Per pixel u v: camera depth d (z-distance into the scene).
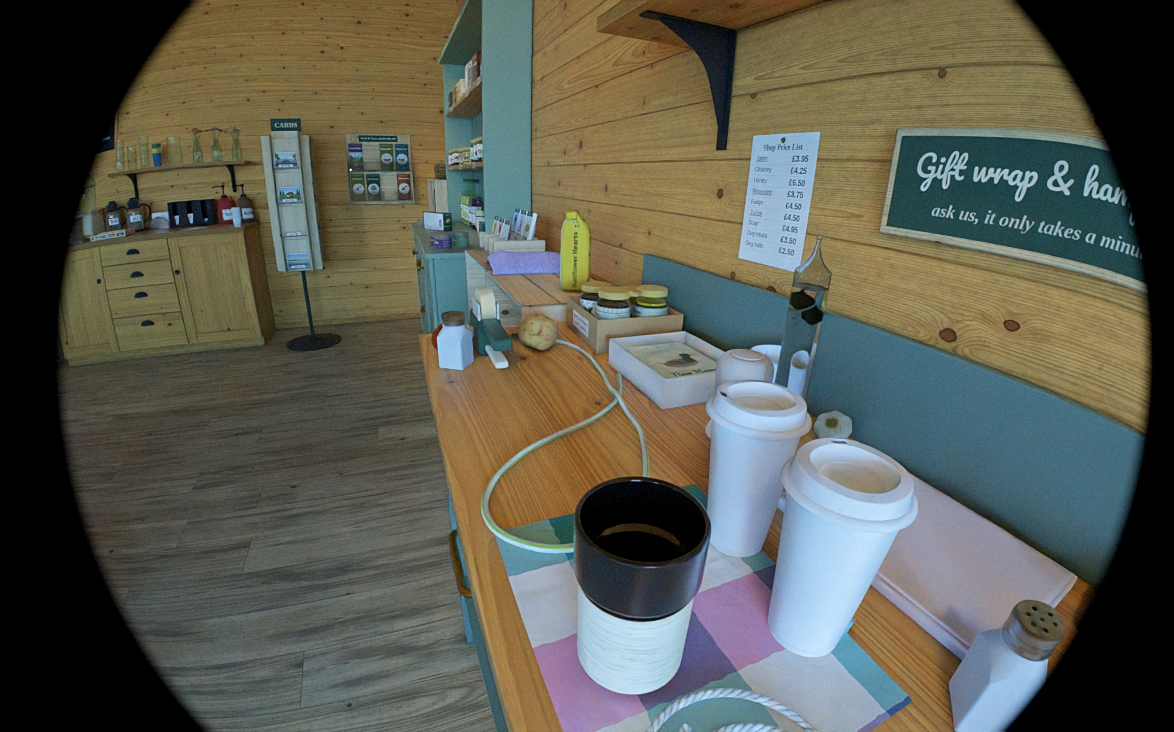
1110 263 0.349
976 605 0.354
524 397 0.729
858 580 0.291
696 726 0.281
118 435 2.082
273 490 1.834
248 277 3.164
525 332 0.893
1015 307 0.452
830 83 0.628
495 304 0.873
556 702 0.294
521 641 0.339
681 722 0.284
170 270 2.928
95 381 2.628
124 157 2.869
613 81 1.230
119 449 1.970
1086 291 0.384
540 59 1.760
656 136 1.069
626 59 1.151
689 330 0.993
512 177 1.987
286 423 2.349
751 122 0.785
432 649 1.243
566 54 1.512
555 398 0.730
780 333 0.754
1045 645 0.224
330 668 1.151
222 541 1.534
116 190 2.919
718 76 0.808
